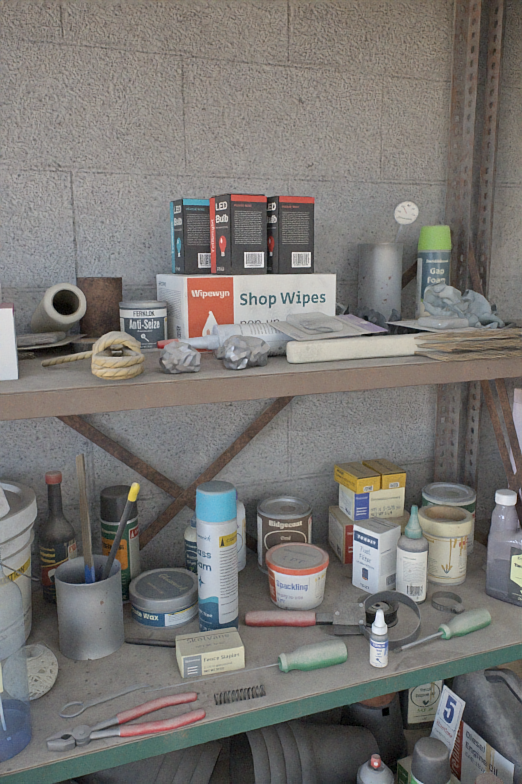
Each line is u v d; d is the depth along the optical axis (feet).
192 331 3.247
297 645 3.442
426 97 4.455
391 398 4.777
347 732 4.301
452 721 4.269
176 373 2.713
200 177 4.027
